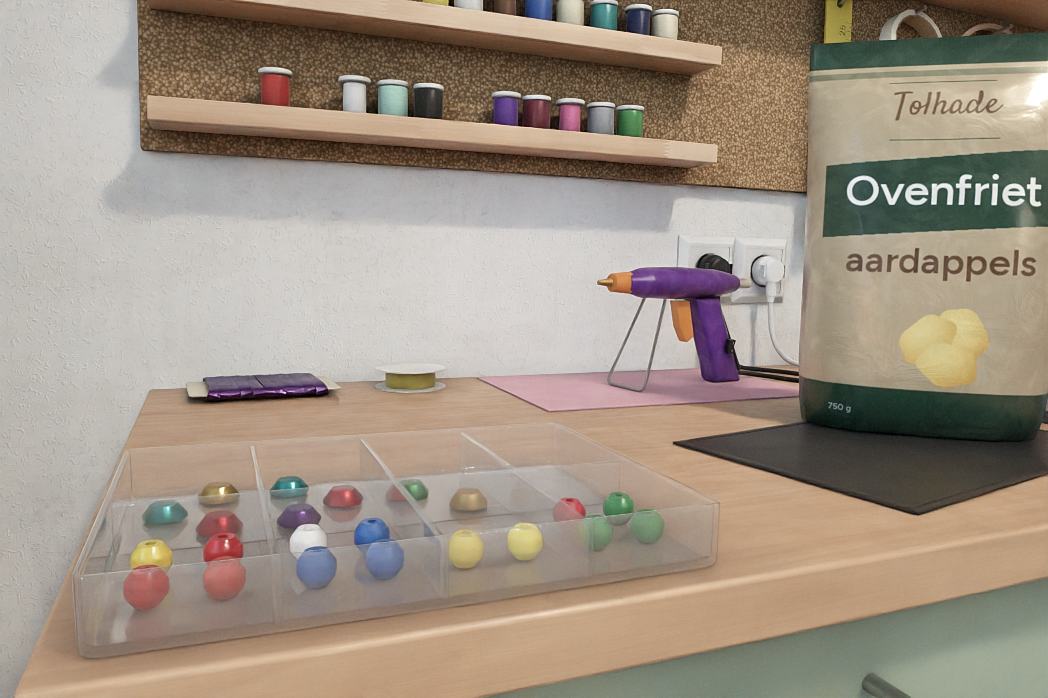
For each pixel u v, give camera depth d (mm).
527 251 852
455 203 815
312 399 684
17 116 660
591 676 319
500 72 800
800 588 323
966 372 546
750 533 364
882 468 479
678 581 308
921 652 394
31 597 708
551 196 855
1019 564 376
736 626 313
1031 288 533
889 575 343
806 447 531
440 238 814
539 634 279
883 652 383
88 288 697
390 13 698
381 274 795
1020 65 556
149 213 708
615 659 292
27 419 690
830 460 497
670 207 913
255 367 760
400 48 759
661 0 859
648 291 748
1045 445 549
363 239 784
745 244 946
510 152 800
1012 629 420
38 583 709
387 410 642
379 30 732
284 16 692
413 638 261
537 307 865
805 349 607
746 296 956
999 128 540
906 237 553
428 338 822
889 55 585
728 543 351
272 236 751
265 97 687
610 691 324
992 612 412
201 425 570
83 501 715
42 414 694
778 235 977
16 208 668
